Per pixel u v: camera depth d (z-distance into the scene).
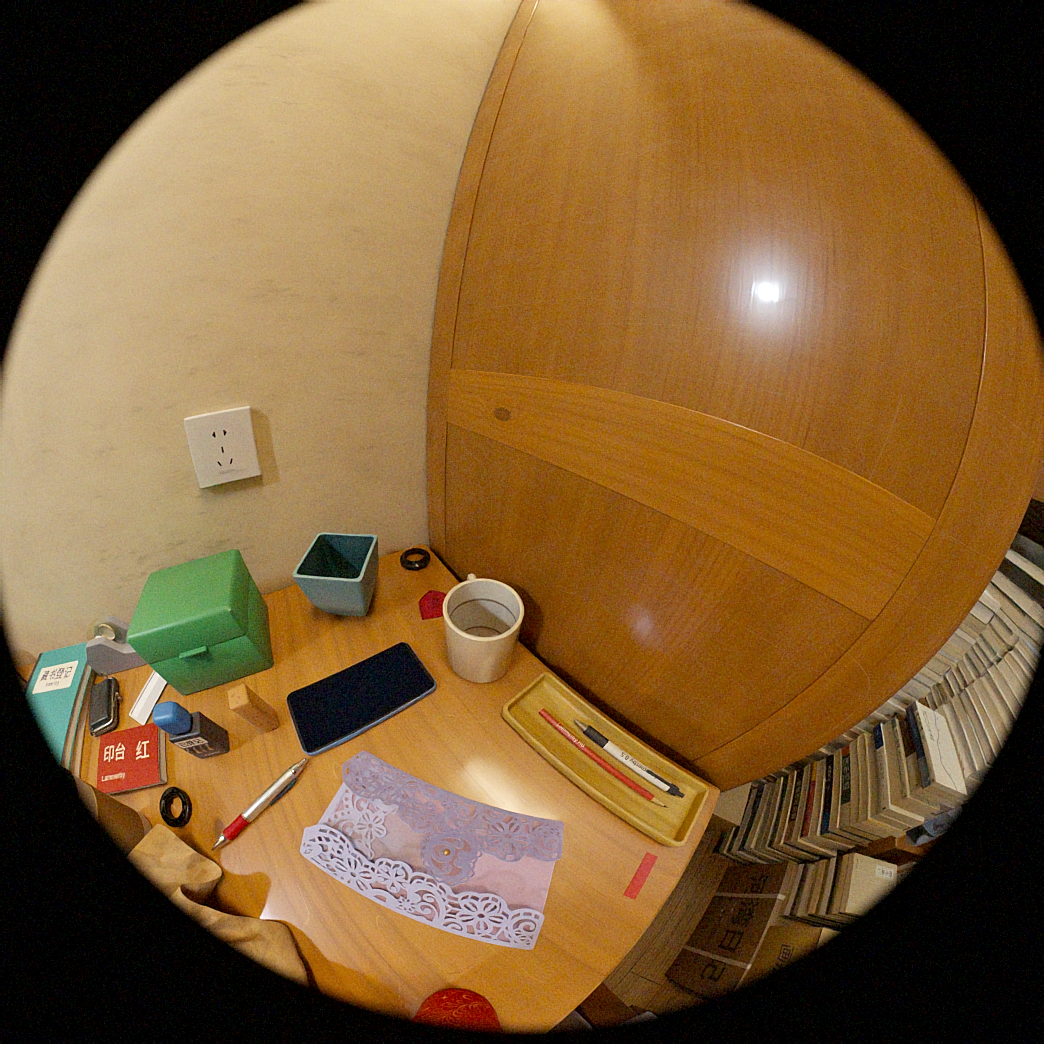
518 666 0.270
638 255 0.127
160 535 0.135
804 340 0.079
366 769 0.127
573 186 0.133
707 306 0.111
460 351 0.285
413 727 0.184
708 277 0.104
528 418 0.230
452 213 0.239
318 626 0.253
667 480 0.156
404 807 0.104
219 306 0.123
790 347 0.086
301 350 0.216
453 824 0.109
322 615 0.269
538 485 0.242
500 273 0.214
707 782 0.136
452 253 0.256
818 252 0.053
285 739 0.124
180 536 0.158
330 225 0.162
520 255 0.192
